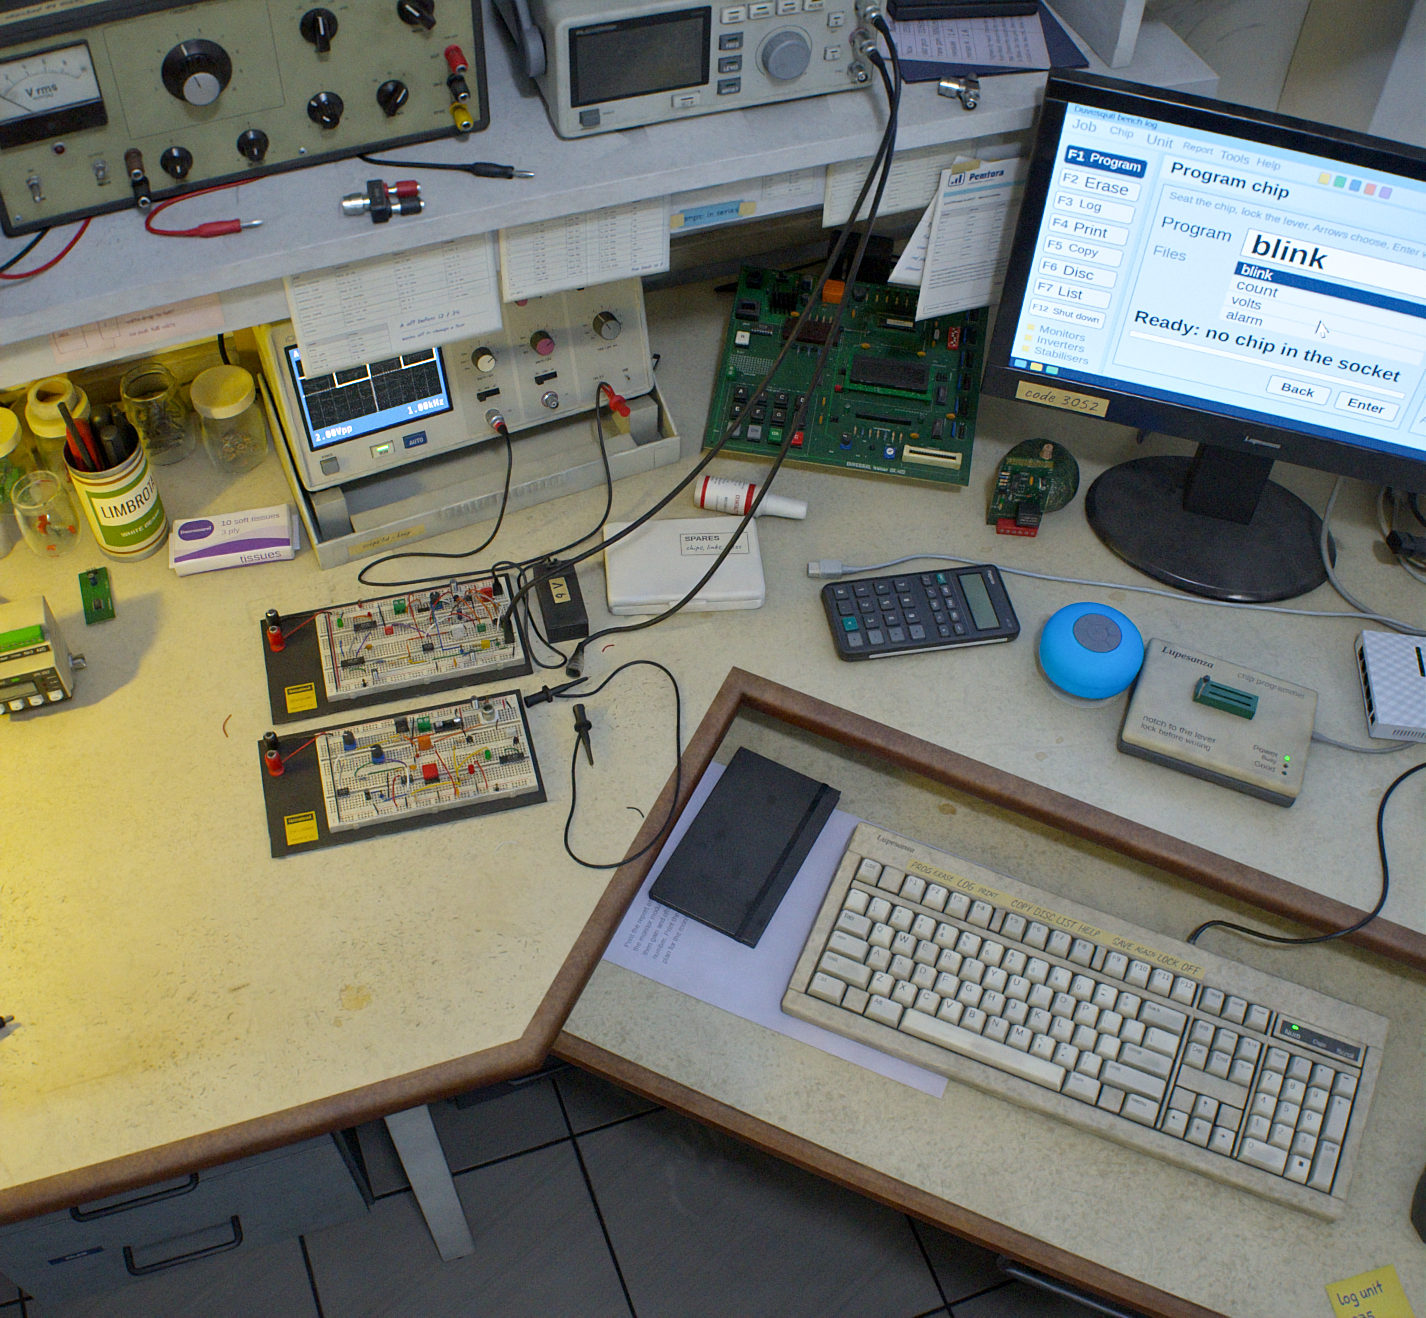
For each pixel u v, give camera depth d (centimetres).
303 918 115.7
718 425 141.9
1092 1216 112.2
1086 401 126.4
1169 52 116.2
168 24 91.7
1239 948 125.7
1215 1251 110.5
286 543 135.1
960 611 133.0
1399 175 103.6
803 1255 174.4
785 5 102.3
